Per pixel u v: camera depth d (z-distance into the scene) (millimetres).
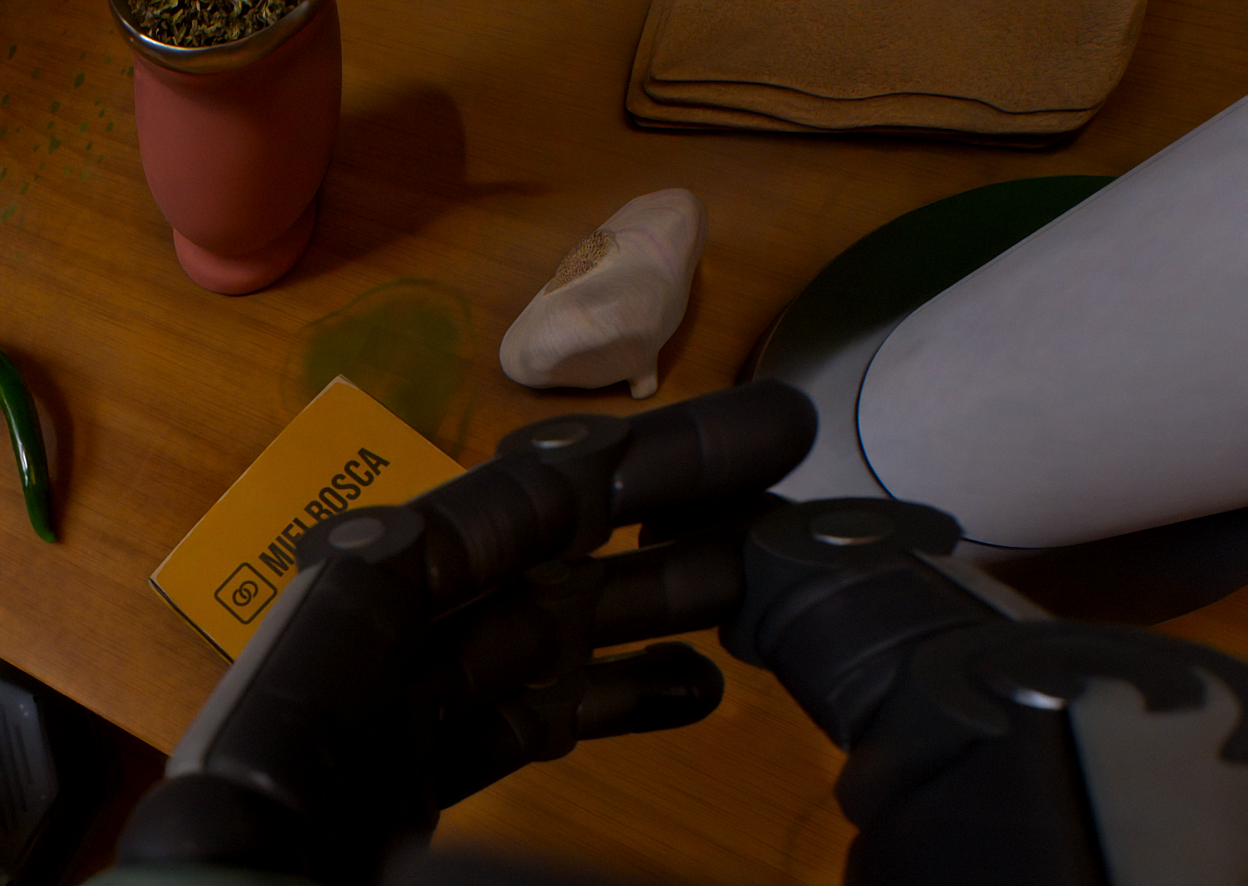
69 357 298
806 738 226
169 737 278
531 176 255
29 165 307
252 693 60
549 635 91
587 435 79
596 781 240
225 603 220
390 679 66
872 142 230
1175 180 139
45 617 294
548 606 91
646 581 89
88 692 288
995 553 201
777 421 72
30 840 974
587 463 76
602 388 246
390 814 76
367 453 212
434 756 102
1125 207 148
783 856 226
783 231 235
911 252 210
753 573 84
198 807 51
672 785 234
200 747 57
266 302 278
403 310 264
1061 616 197
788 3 223
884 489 209
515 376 238
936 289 208
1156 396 145
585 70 252
